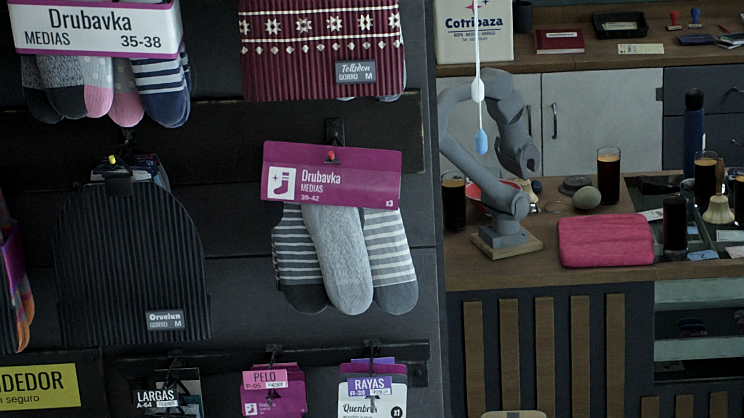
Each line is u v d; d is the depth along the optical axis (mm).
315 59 2176
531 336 4119
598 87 5604
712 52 5615
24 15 2123
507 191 4104
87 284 2304
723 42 5680
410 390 2554
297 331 2500
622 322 4113
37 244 2414
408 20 2319
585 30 5870
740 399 4234
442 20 5505
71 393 2496
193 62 2321
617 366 4161
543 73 5571
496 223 4152
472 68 5544
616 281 4064
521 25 5841
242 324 2489
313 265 2305
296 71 2179
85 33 2139
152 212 2269
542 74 5572
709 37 5712
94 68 2161
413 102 2352
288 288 2319
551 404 4192
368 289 2312
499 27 5535
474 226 4310
